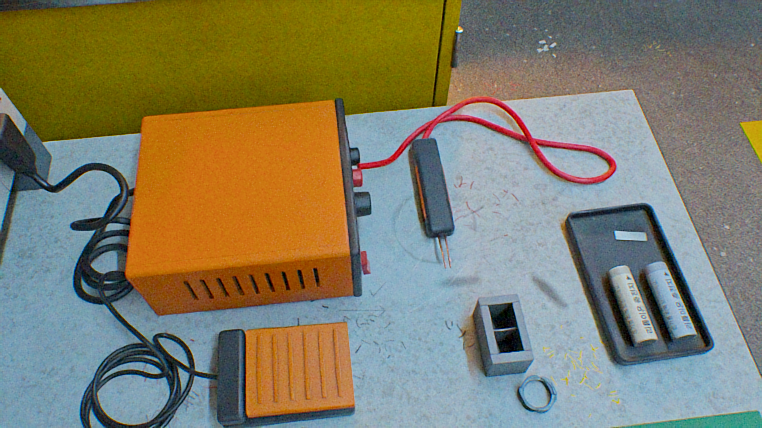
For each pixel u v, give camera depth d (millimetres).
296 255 441
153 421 454
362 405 469
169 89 633
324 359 462
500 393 473
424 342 495
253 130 502
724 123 1589
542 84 1663
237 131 501
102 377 481
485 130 609
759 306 1322
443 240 544
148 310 511
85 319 507
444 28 607
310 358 462
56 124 659
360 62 631
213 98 651
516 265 531
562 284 521
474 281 522
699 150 1543
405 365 485
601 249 535
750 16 1799
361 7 571
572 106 625
